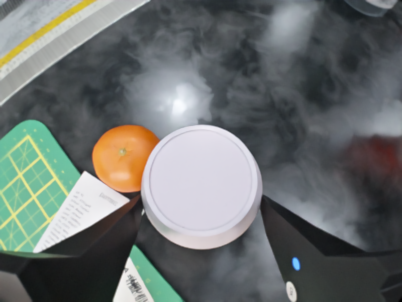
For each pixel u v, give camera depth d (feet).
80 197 0.564
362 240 0.556
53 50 0.688
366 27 0.739
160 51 0.688
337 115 0.645
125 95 0.649
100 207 0.559
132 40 0.698
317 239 0.249
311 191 0.588
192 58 0.684
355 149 0.620
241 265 0.541
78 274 0.217
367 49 0.712
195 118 0.635
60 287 0.189
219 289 0.526
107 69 0.670
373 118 0.646
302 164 0.606
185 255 0.545
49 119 0.628
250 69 0.677
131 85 0.657
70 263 0.206
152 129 0.625
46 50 0.688
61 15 4.012
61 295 0.190
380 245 0.552
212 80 0.666
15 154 0.590
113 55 0.683
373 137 0.630
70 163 0.587
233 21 0.723
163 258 0.542
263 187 0.590
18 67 0.672
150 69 0.672
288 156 0.611
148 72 0.669
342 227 0.565
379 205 0.580
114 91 0.652
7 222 0.543
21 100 0.642
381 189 0.591
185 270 0.536
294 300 0.273
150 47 0.692
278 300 0.519
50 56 0.682
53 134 0.617
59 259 0.191
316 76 0.677
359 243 0.554
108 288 0.278
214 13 0.731
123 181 0.484
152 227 0.560
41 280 0.167
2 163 0.583
